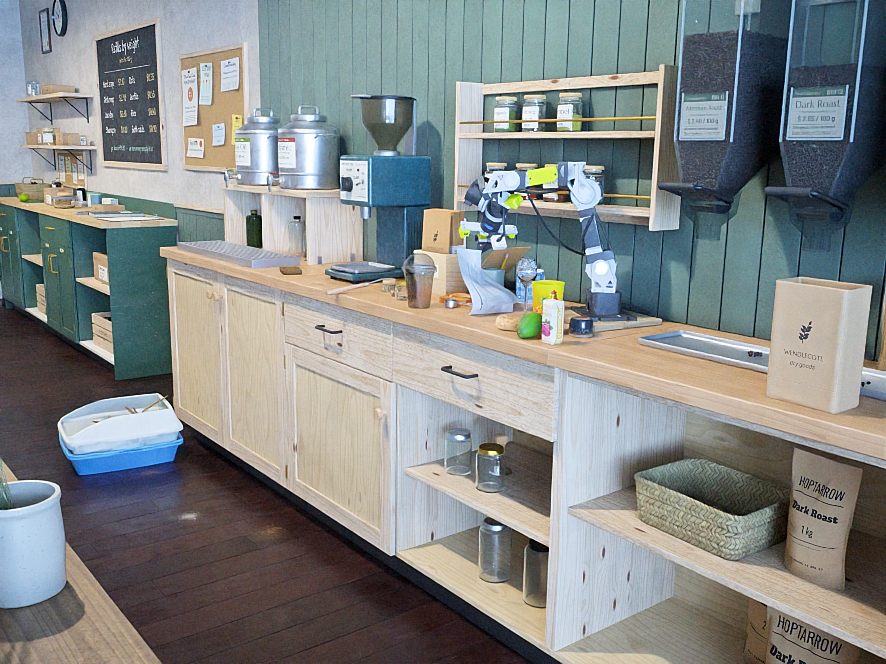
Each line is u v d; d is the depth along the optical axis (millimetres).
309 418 3042
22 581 956
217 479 3592
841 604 1673
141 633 2448
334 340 2827
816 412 1536
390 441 2630
